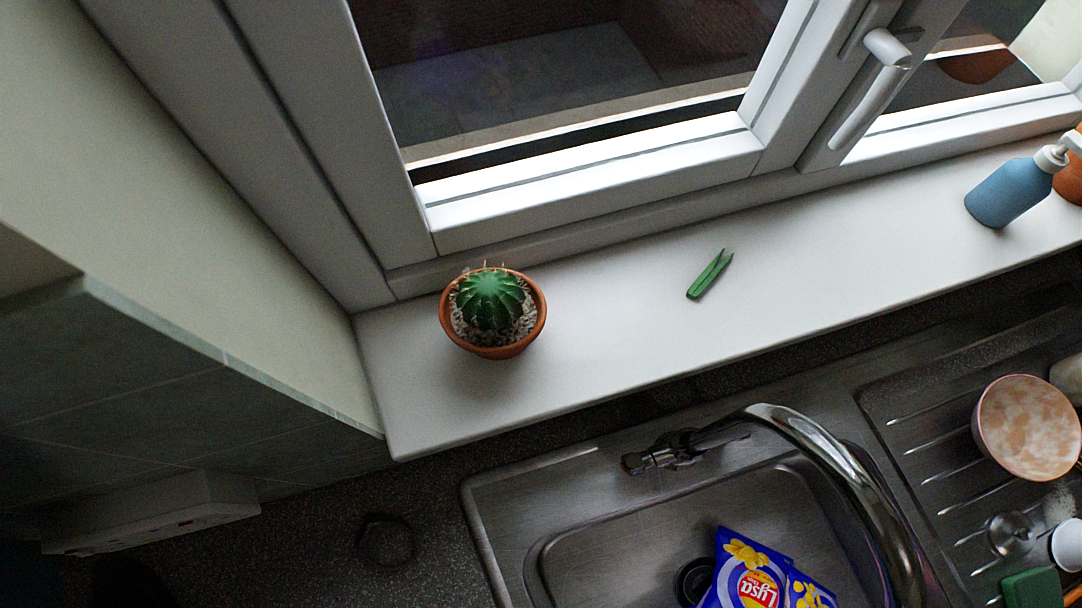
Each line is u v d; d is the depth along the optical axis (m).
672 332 0.541
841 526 0.743
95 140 0.189
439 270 0.522
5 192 0.133
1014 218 0.566
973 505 0.624
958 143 0.606
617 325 0.545
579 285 0.564
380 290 0.523
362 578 0.597
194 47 0.236
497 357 0.501
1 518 0.372
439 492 0.638
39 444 0.258
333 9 0.254
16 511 0.365
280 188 0.347
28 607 0.432
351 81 0.300
